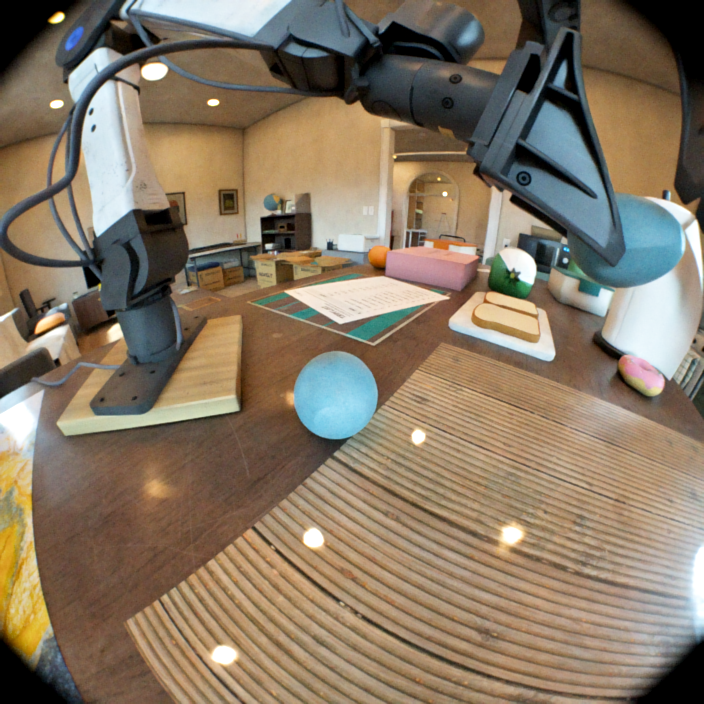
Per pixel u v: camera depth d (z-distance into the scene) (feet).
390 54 0.346
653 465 0.381
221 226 13.127
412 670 0.168
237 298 1.565
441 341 1.065
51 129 2.917
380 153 7.868
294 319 1.237
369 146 7.948
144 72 3.097
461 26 0.229
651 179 2.844
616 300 0.984
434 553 0.341
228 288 13.274
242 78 5.632
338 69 0.356
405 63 0.306
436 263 1.894
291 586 0.289
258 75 5.649
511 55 0.177
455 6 0.190
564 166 0.242
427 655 0.187
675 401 0.606
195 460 0.492
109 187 0.397
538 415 0.639
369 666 0.178
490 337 1.072
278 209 11.122
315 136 8.954
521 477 0.462
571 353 1.013
